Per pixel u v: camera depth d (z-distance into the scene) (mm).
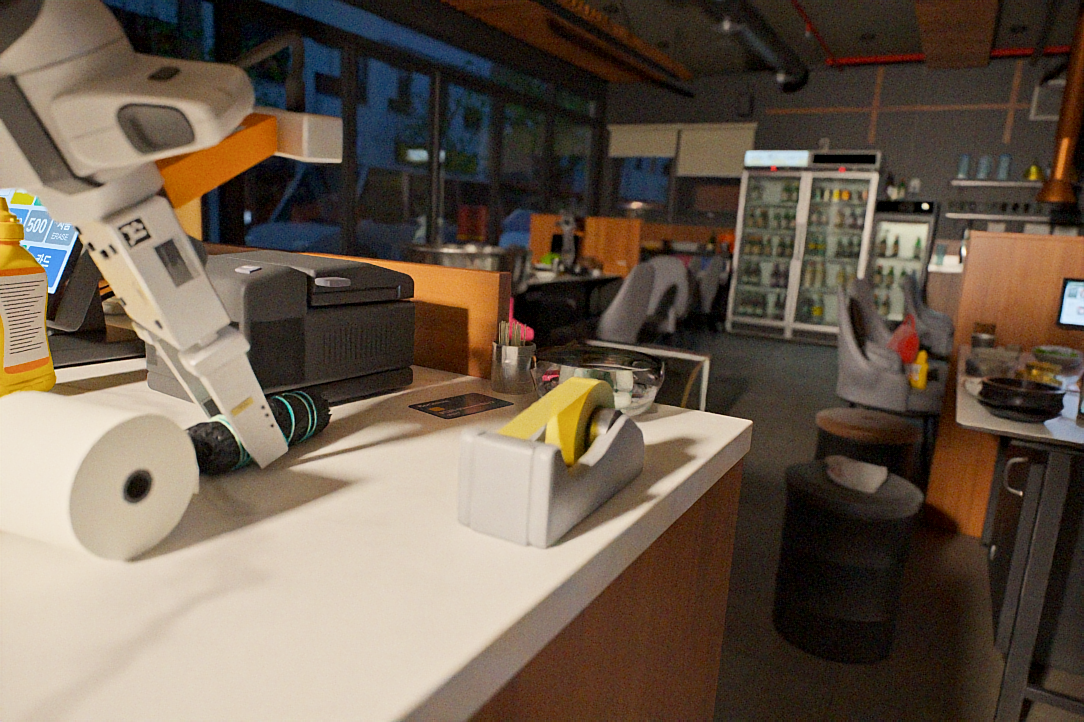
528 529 376
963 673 1863
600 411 452
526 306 4849
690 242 8564
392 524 397
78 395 615
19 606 297
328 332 607
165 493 355
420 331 806
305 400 523
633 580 444
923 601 2226
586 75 8296
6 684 250
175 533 371
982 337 2391
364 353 646
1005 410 1507
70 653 269
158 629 287
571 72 7990
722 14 5035
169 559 344
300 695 253
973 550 2624
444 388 718
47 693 247
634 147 8735
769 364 6171
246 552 355
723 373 5654
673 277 5293
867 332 3970
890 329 7082
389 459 502
